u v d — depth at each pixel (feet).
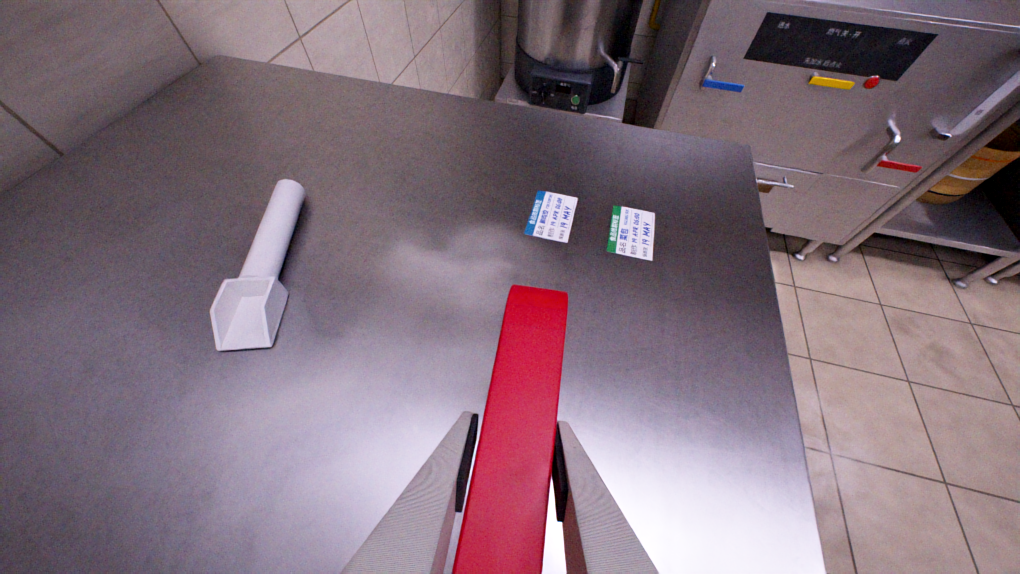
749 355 0.875
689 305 0.949
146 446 0.725
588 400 0.803
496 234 1.065
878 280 4.536
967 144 3.286
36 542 0.636
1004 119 3.051
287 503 0.679
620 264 1.017
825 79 2.902
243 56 1.758
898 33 2.639
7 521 0.651
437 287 0.956
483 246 1.038
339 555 0.638
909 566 2.931
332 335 0.871
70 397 0.773
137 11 1.334
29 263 0.958
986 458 3.407
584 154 1.286
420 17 3.251
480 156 1.262
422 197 1.141
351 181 1.171
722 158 1.297
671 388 0.824
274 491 0.689
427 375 0.823
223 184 1.146
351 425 0.759
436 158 1.248
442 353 0.854
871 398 3.694
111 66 1.298
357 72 2.592
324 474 0.707
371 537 0.242
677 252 1.048
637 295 0.961
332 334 0.872
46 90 1.159
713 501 0.702
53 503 0.668
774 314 0.941
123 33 1.310
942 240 4.069
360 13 2.486
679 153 1.305
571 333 0.893
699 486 0.716
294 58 2.046
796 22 2.729
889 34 2.655
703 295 0.968
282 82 1.487
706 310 0.942
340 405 0.781
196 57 1.559
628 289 0.971
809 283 4.478
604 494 0.304
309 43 2.124
